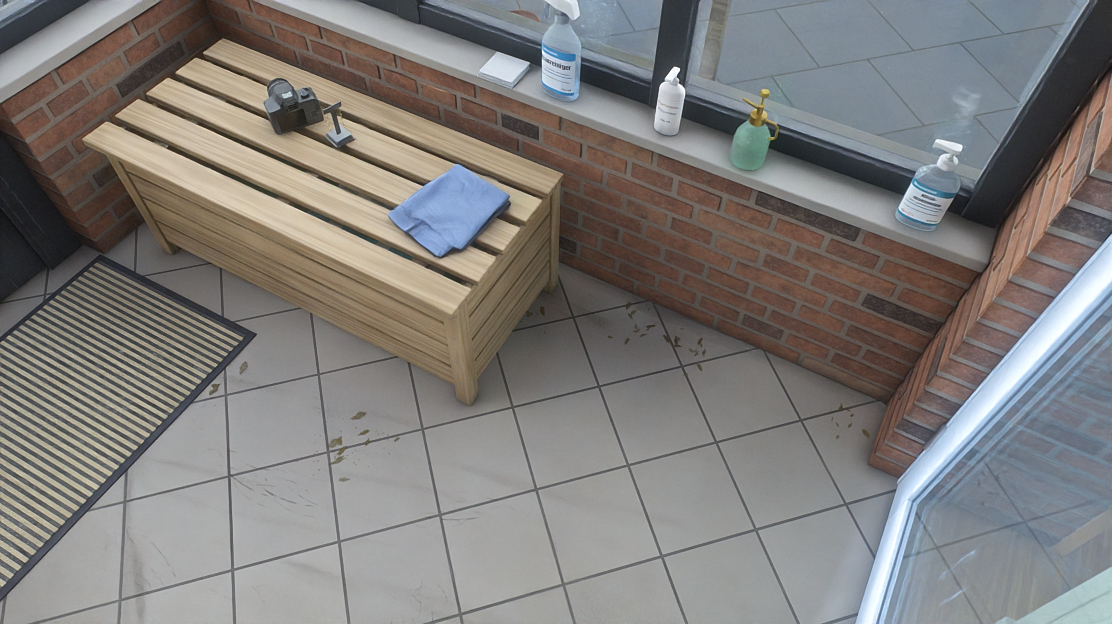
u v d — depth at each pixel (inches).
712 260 79.65
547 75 72.97
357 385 82.64
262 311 88.23
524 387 82.81
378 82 86.04
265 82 85.52
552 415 80.85
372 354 85.00
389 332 78.66
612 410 81.32
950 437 64.73
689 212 76.34
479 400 81.78
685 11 64.82
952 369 63.14
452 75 77.99
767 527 74.07
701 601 69.89
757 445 79.18
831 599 70.20
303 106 78.55
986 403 58.79
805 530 73.96
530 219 73.82
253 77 85.98
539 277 85.04
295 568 71.10
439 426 79.89
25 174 83.74
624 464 77.69
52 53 77.22
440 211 72.01
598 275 91.02
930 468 66.67
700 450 78.74
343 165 77.08
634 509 74.91
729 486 76.48
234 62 86.48
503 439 79.12
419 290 67.92
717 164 69.43
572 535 73.29
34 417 79.56
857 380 81.81
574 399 82.03
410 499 75.16
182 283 90.43
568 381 83.34
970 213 65.17
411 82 83.11
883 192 67.61
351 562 71.48
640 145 72.18
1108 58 52.08
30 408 80.16
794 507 75.30
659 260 83.96
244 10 88.76
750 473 77.33
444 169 76.98
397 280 68.54
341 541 72.63
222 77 84.89
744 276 78.97
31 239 87.36
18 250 87.31
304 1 83.38
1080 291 49.44
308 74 85.47
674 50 68.03
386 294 72.92
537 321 87.99
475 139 79.67
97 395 81.17
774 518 74.61
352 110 82.03
